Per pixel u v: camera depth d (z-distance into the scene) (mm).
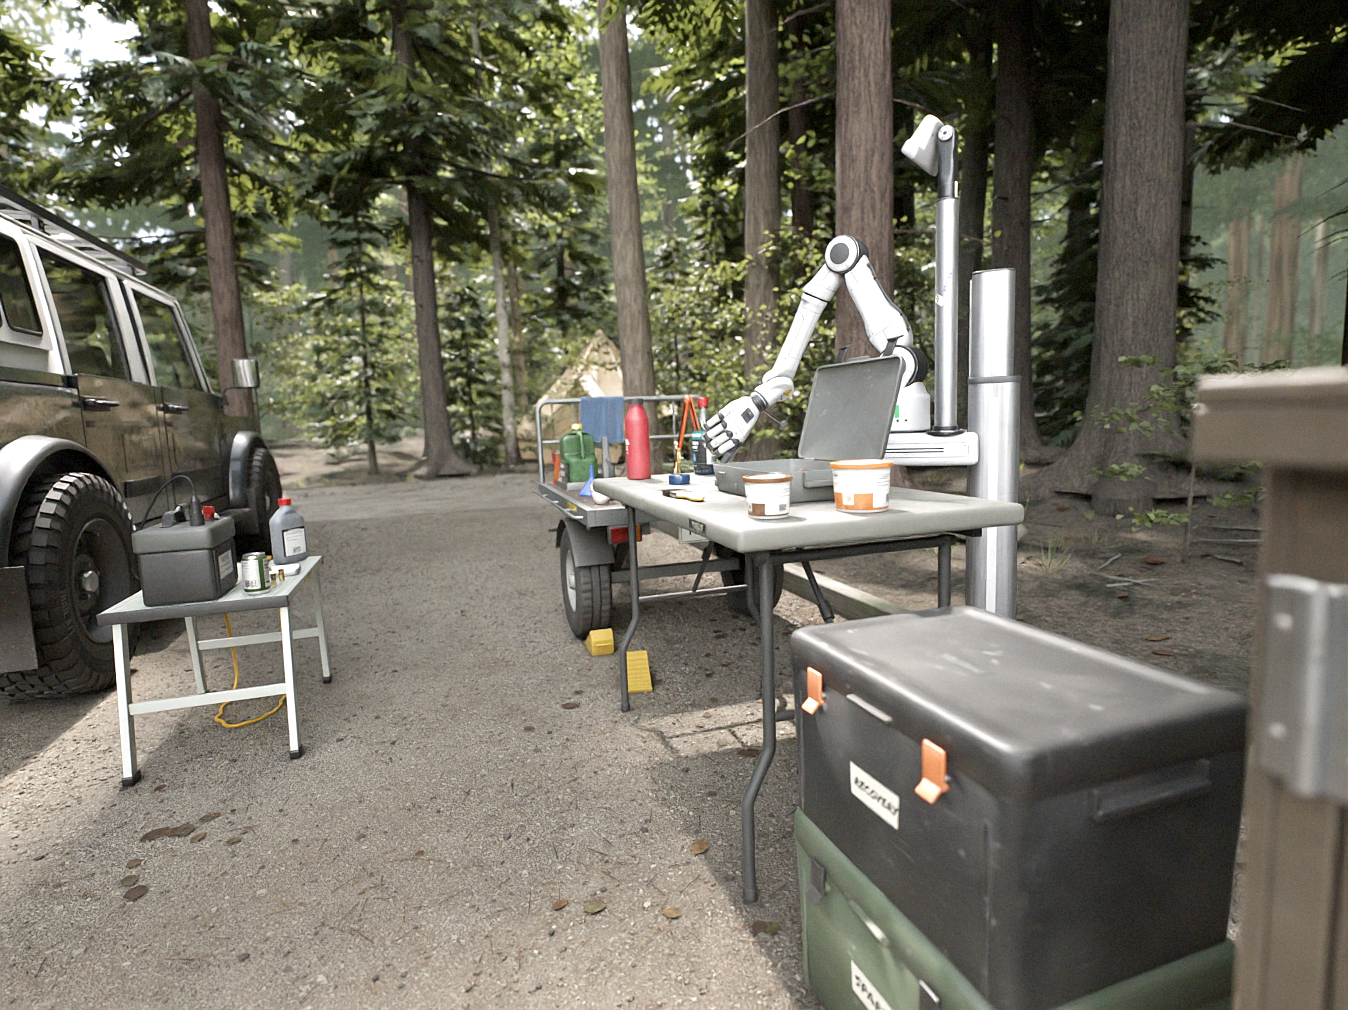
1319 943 356
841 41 5763
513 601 3807
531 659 2859
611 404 3823
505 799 1812
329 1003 1192
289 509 2514
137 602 2022
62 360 2920
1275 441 326
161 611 1941
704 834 1628
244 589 2051
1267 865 376
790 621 3253
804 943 1174
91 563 2756
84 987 1249
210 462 4564
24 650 2231
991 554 1836
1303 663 342
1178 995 813
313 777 1966
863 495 1329
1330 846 348
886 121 5765
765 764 1373
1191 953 833
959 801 788
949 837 811
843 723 1005
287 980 1245
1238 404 341
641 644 3005
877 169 5770
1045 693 861
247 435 5252
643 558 4832
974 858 774
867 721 946
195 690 2669
